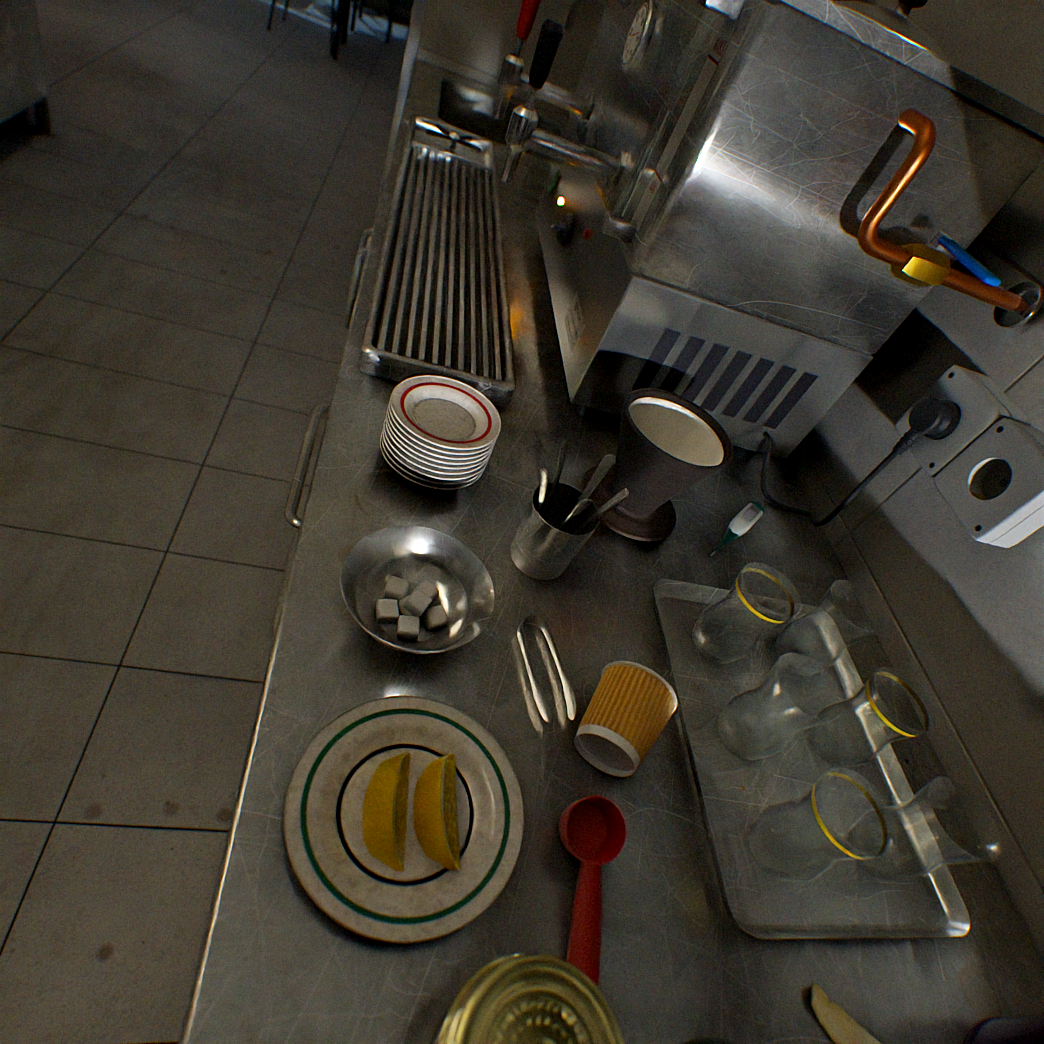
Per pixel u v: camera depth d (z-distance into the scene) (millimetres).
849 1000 408
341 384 650
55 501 1426
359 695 435
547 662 507
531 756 448
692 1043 299
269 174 2869
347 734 400
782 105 497
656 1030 360
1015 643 551
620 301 626
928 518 656
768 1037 378
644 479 590
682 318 642
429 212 998
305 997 318
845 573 734
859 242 539
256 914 334
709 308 634
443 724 426
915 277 552
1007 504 529
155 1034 914
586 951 365
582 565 593
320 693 426
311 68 4083
